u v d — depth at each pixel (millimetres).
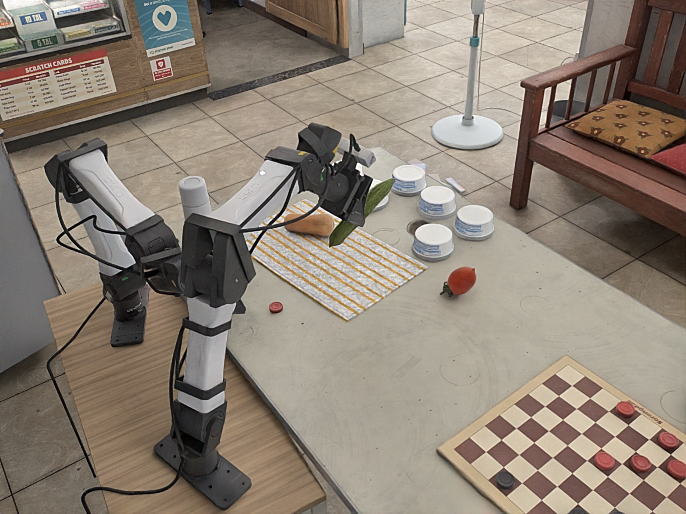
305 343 1410
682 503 1079
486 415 1229
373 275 1577
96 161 1288
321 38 4932
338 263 1619
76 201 1349
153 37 3857
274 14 5222
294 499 1157
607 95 3107
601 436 1185
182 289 1219
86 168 1273
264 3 5453
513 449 1169
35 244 2189
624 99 3167
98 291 1629
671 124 2807
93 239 1413
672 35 2944
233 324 1465
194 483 1179
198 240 1043
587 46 3314
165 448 1240
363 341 1408
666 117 2856
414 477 1142
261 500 1158
